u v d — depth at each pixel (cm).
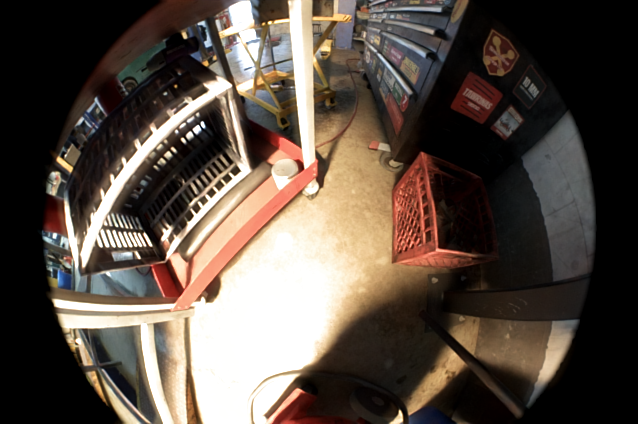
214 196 42.4
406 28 22.1
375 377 43.8
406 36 24.6
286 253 60.1
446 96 24.8
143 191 31.1
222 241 43.4
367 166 73.4
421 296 54.4
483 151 35.8
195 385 37.3
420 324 50.5
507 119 19.3
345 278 57.3
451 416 27.0
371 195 68.3
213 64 181.6
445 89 23.1
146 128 11.6
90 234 7.3
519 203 33.7
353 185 69.7
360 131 82.2
